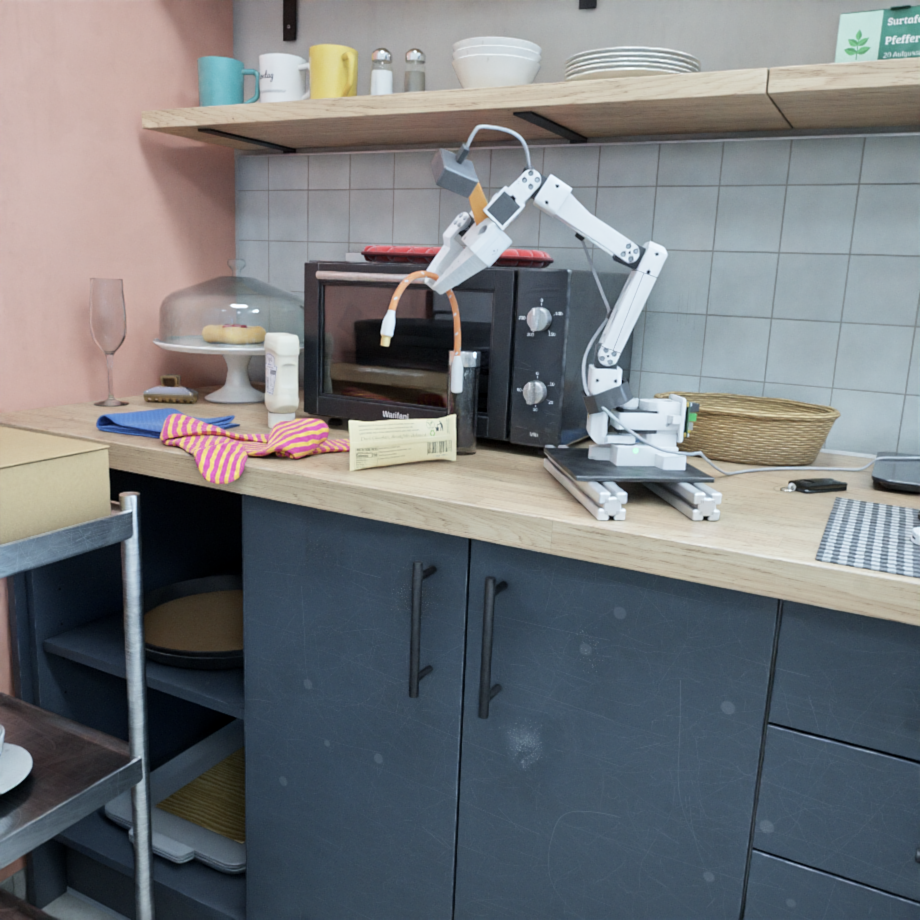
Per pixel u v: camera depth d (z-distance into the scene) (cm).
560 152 145.7
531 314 114.2
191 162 169.0
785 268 132.3
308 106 136.9
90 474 104.0
